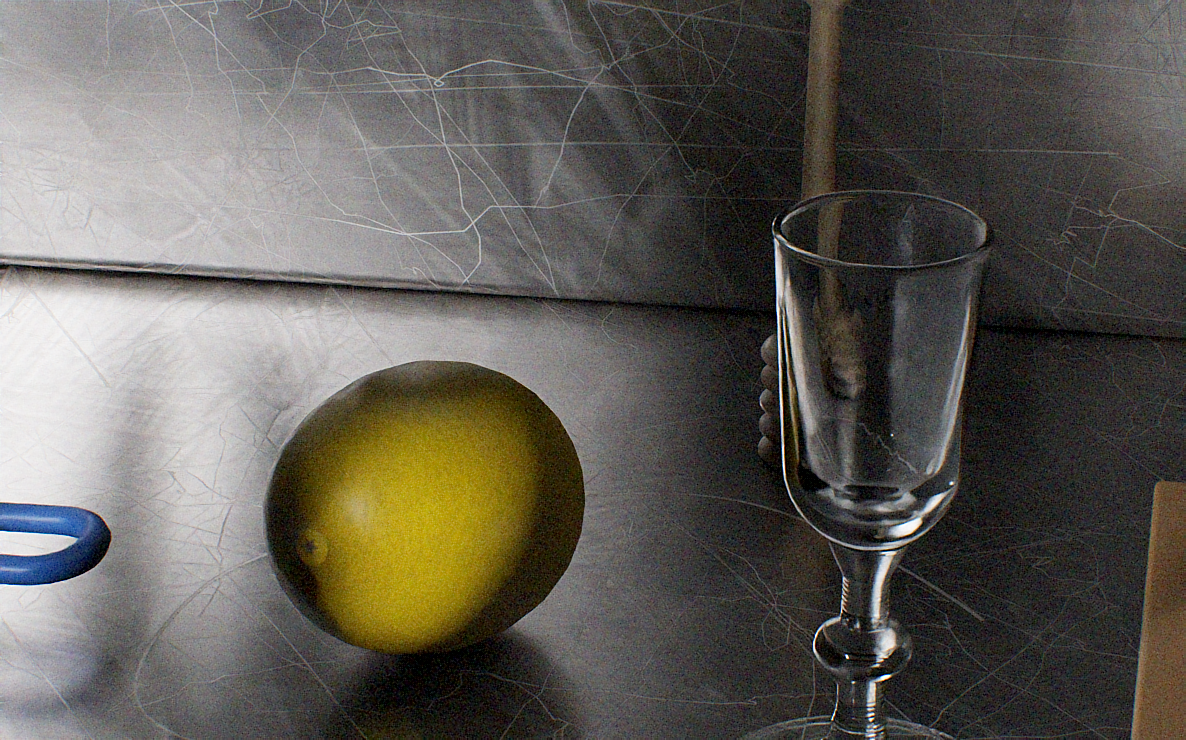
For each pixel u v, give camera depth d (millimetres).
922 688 605
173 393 727
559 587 642
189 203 779
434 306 775
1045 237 751
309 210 775
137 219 782
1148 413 721
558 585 643
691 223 762
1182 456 700
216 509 673
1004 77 738
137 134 774
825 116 666
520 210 767
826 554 656
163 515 670
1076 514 674
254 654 615
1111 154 741
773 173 755
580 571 648
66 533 631
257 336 757
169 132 772
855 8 736
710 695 602
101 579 643
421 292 783
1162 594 632
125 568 648
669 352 750
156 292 782
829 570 650
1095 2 728
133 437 705
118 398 724
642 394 728
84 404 721
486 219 769
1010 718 595
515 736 588
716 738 588
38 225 787
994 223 751
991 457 699
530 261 772
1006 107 740
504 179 765
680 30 744
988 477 690
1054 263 753
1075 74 735
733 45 744
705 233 763
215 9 759
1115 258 750
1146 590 635
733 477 689
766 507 676
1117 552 657
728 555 655
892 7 735
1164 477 690
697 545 659
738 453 700
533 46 751
